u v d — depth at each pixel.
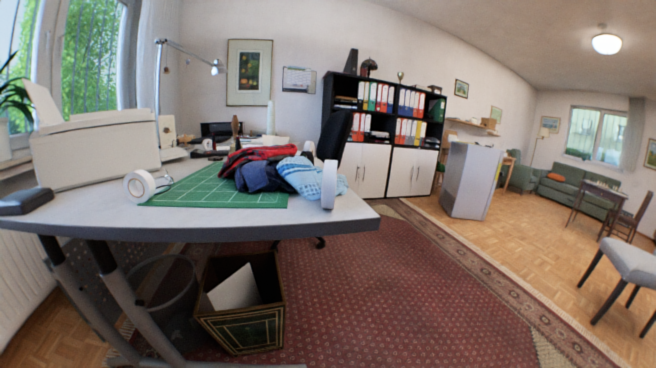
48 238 0.183
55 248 0.198
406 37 2.116
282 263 1.167
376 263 1.216
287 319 0.785
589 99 1.964
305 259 1.224
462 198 1.828
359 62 2.110
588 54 1.098
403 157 2.251
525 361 0.452
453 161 2.000
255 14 1.631
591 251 1.061
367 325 0.774
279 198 0.315
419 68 2.311
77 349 0.305
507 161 2.586
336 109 1.932
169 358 0.357
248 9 1.589
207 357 0.539
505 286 0.920
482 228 1.700
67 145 0.232
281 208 0.283
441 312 0.816
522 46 1.817
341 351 0.649
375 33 2.017
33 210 0.143
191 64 1.643
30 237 0.323
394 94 2.005
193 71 1.677
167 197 0.280
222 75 1.786
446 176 2.169
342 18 1.868
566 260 1.039
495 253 1.281
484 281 0.992
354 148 2.053
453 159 2.003
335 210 0.290
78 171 0.266
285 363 0.582
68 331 0.340
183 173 0.436
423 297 0.925
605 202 1.581
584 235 1.376
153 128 0.404
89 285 0.318
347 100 1.930
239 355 0.581
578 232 1.464
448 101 2.601
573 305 0.620
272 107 1.513
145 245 0.652
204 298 0.496
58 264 0.199
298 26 1.798
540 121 3.247
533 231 1.590
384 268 1.168
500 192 3.036
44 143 0.182
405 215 1.948
